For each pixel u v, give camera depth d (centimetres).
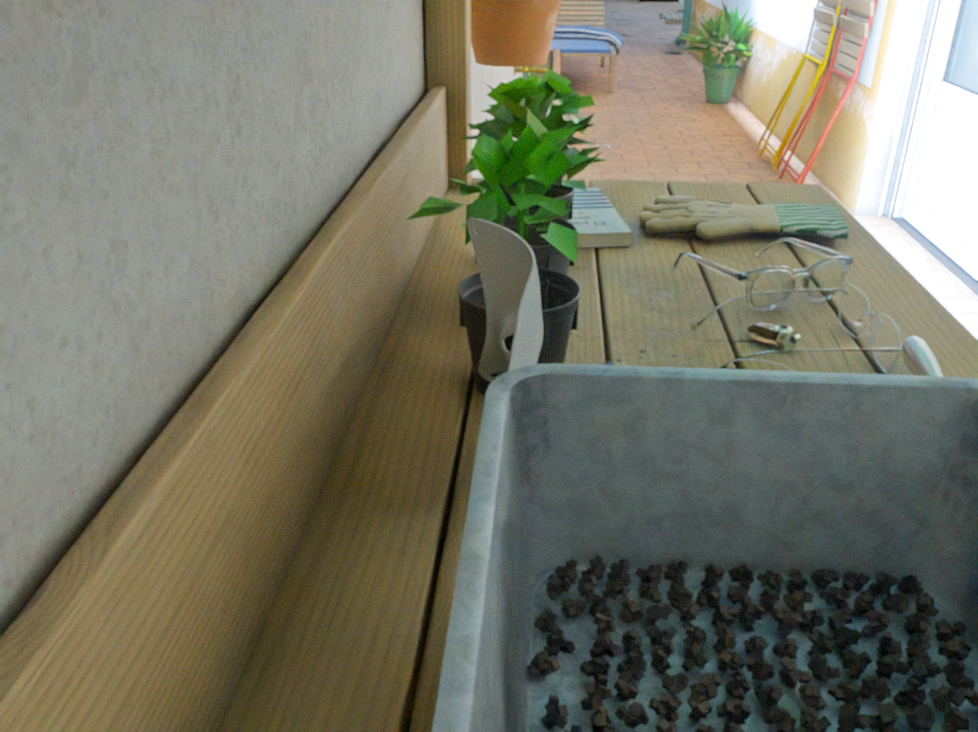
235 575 43.5
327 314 60.0
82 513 34.8
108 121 35.8
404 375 75.4
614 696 43.5
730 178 455.9
